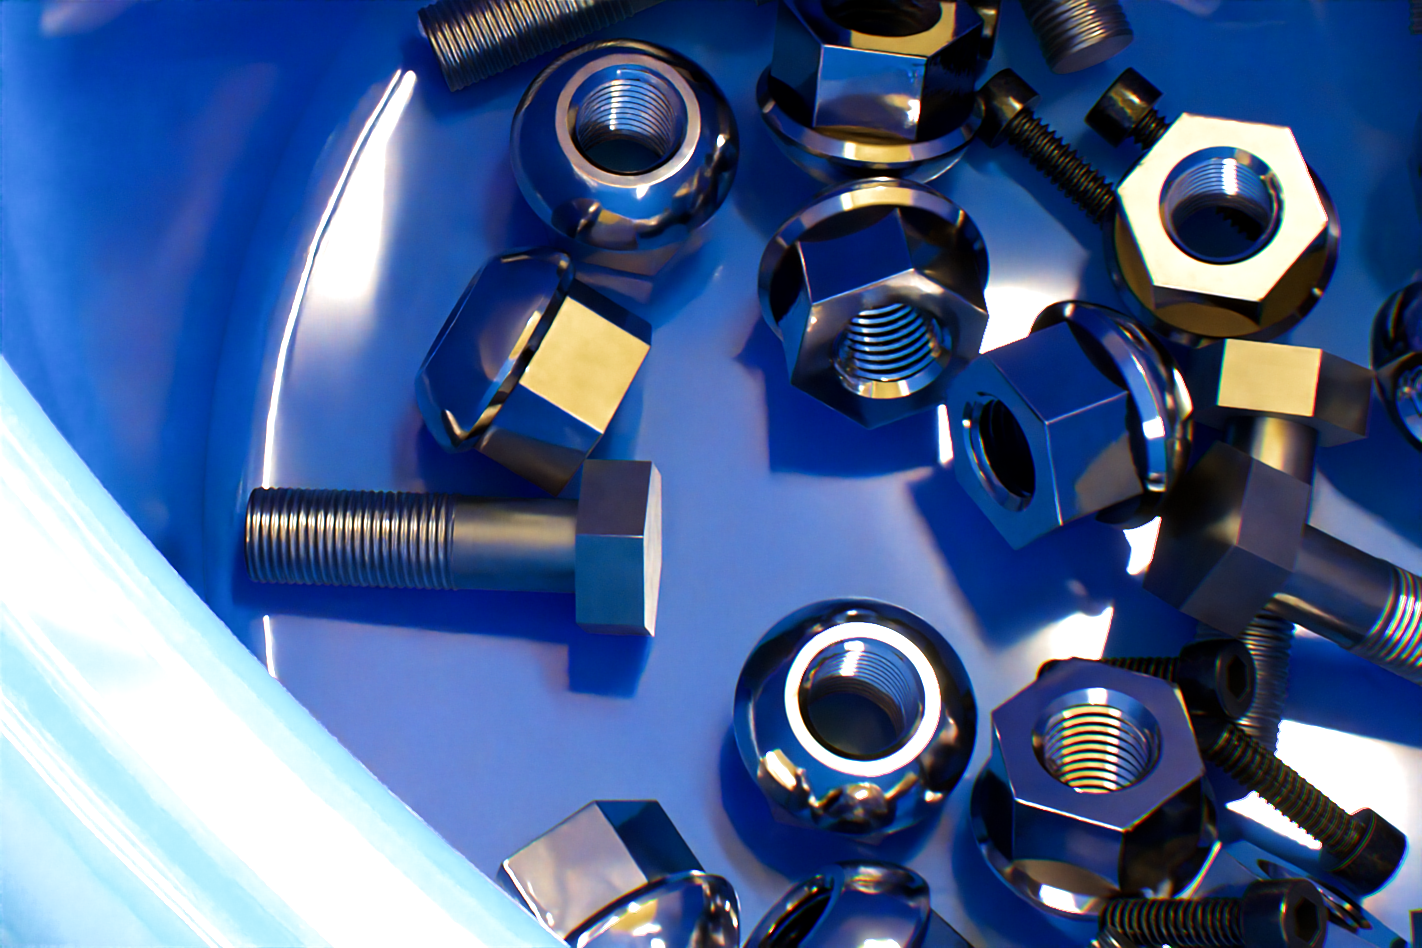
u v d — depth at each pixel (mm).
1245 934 359
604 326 394
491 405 391
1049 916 391
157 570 141
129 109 344
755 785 397
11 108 287
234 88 388
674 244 415
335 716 400
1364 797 396
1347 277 417
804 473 410
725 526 407
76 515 141
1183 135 397
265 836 135
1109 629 403
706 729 399
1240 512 376
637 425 412
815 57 402
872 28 416
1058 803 372
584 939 367
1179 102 425
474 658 402
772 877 393
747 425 412
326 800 136
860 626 383
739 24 429
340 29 418
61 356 297
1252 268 391
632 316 403
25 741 133
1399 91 425
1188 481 390
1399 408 395
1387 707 399
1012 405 383
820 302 391
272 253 418
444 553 394
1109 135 416
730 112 409
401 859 136
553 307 392
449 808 396
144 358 359
